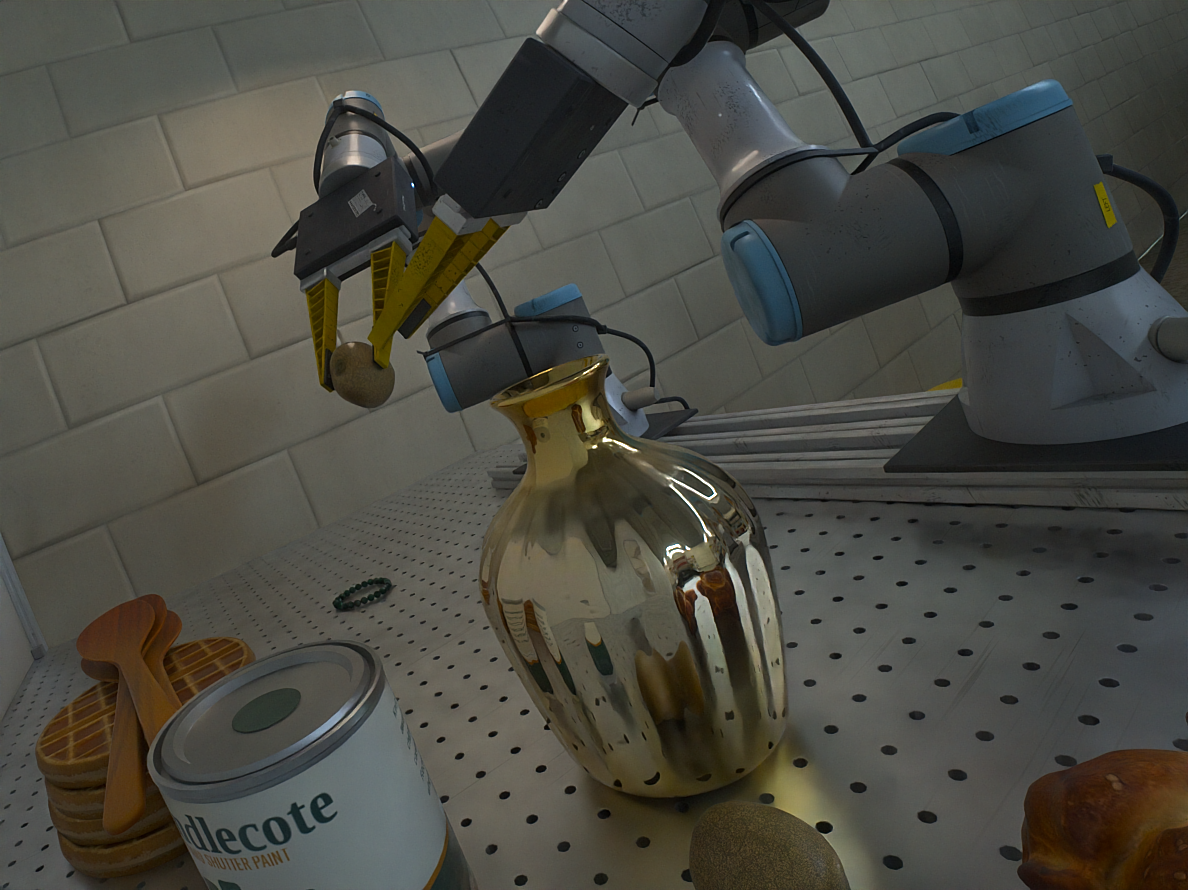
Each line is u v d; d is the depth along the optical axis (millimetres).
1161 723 174
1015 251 307
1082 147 287
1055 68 2772
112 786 309
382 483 1370
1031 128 291
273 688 269
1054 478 299
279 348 1361
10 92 1286
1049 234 294
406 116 1540
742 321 1750
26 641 930
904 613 287
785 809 217
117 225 1306
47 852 384
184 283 1329
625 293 1639
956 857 170
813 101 2045
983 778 189
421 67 1580
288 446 1331
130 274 1298
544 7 1740
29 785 496
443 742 363
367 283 1436
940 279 333
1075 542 271
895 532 357
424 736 377
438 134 1556
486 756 333
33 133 1287
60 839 367
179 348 1302
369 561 819
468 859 262
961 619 264
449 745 357
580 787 279
